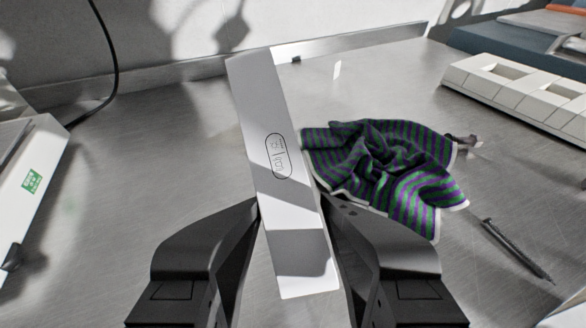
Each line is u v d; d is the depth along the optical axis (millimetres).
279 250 118
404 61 635
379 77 569
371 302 73
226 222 91
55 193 329
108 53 491
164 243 72
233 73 142
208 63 564
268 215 122
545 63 557
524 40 628
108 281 243
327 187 303
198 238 76
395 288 64
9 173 276
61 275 248
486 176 334
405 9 706
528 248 258
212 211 302
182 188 331
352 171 326
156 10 473
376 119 414
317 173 337
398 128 410
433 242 263
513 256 252
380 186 298
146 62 531
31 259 261
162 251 69
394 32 720
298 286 114
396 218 269
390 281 66
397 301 60
